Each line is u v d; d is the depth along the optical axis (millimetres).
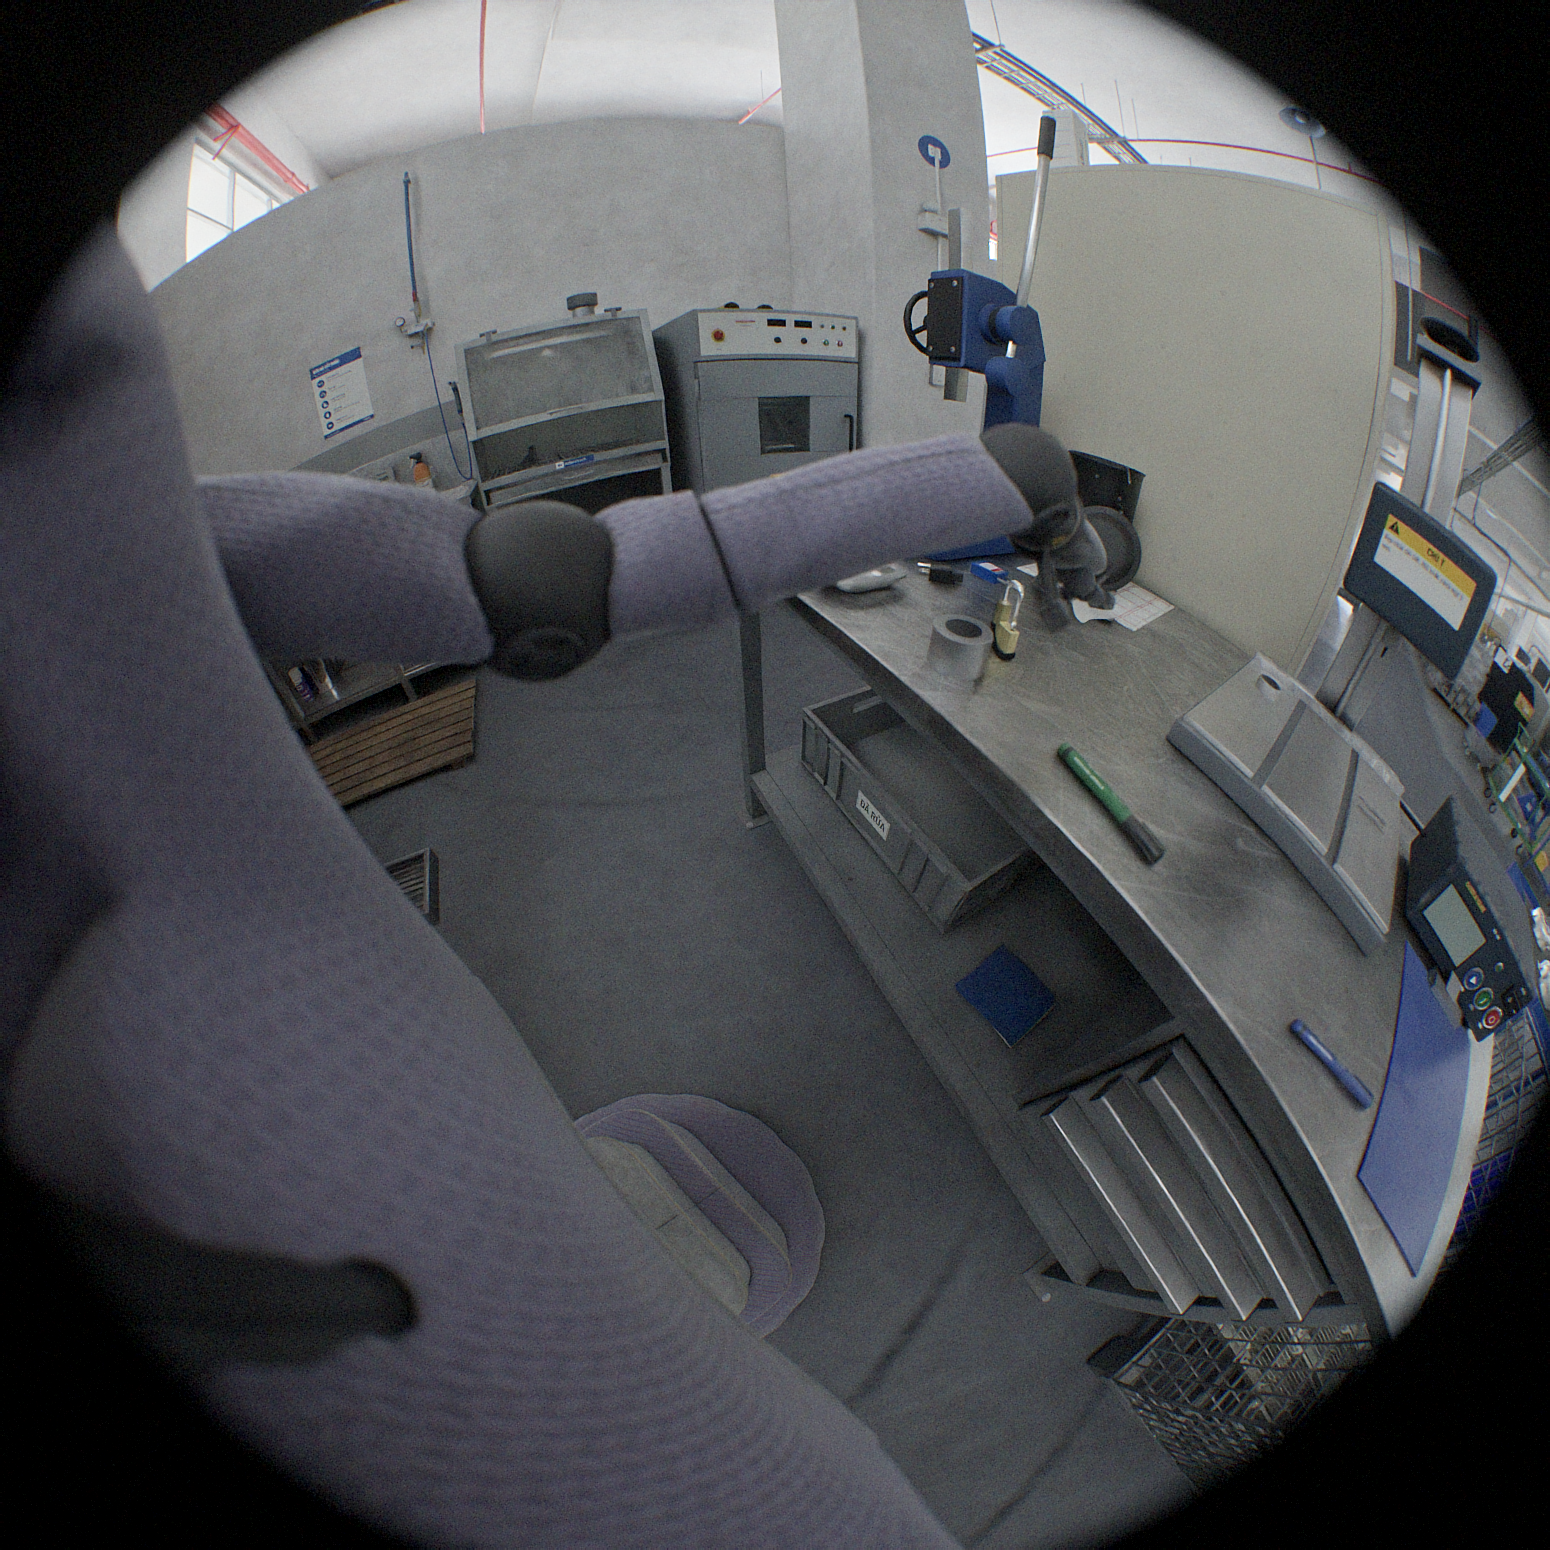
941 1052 776
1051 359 688
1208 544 586
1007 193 459
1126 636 586
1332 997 181
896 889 1044
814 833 1170
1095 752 410
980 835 1120
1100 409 659
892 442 2053
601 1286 77
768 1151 688
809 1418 57
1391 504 122
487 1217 73
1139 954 318
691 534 204
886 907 1014
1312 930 230
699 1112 743
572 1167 139
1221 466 487
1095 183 290
